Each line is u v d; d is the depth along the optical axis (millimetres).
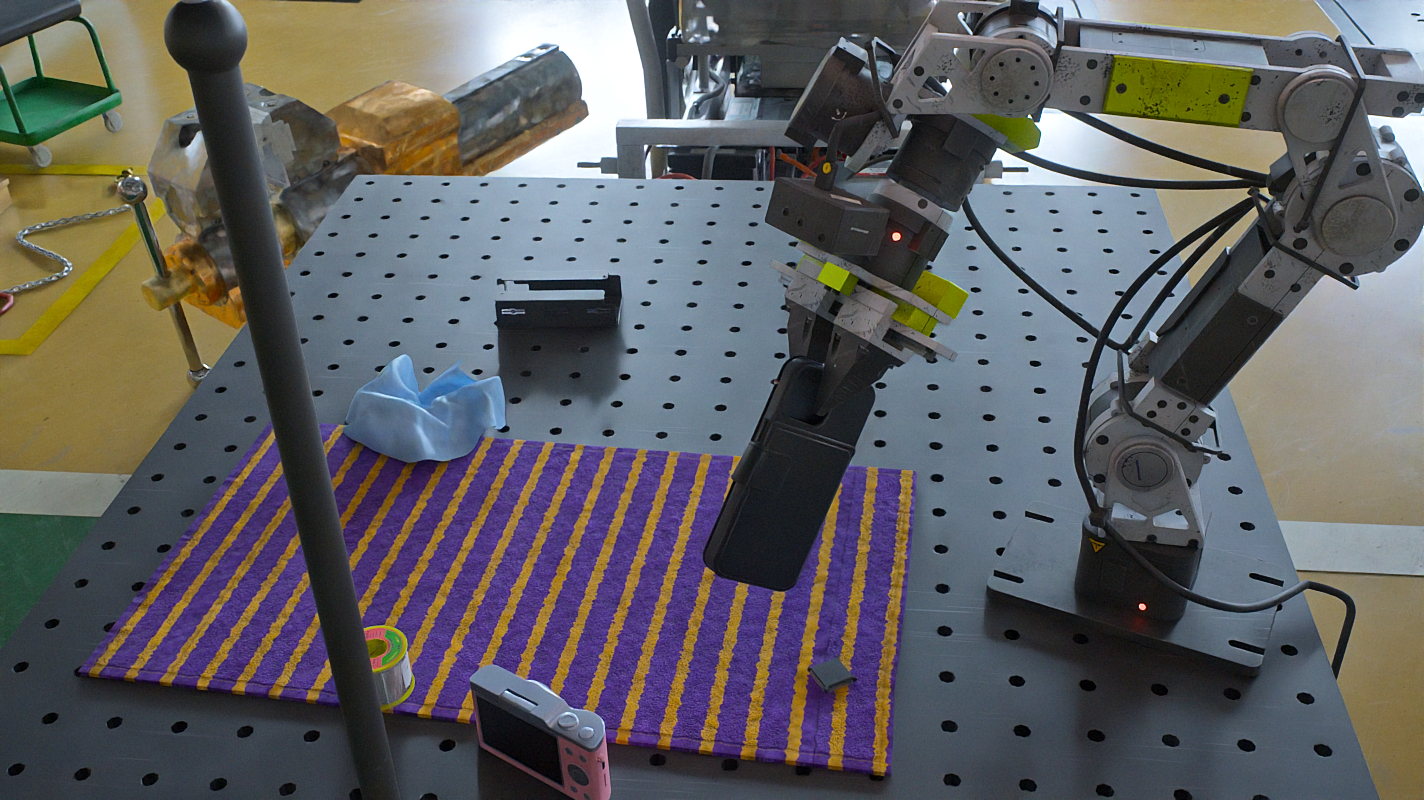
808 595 1135
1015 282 1560
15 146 4105
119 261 3454
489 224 1739
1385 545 2363
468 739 1026
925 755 995
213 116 491
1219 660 1050
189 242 2799
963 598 1131
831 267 969
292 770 1009
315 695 1065
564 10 4944
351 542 1218
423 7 5040
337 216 1777
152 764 1019
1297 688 1033
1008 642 1086
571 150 3907
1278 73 859
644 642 1098
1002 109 904
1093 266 1584
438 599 1151
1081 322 1087
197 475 1319
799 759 991
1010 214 1701
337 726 1043
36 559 2487
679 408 1378
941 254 1623
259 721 1050
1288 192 910
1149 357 1040
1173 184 1018
